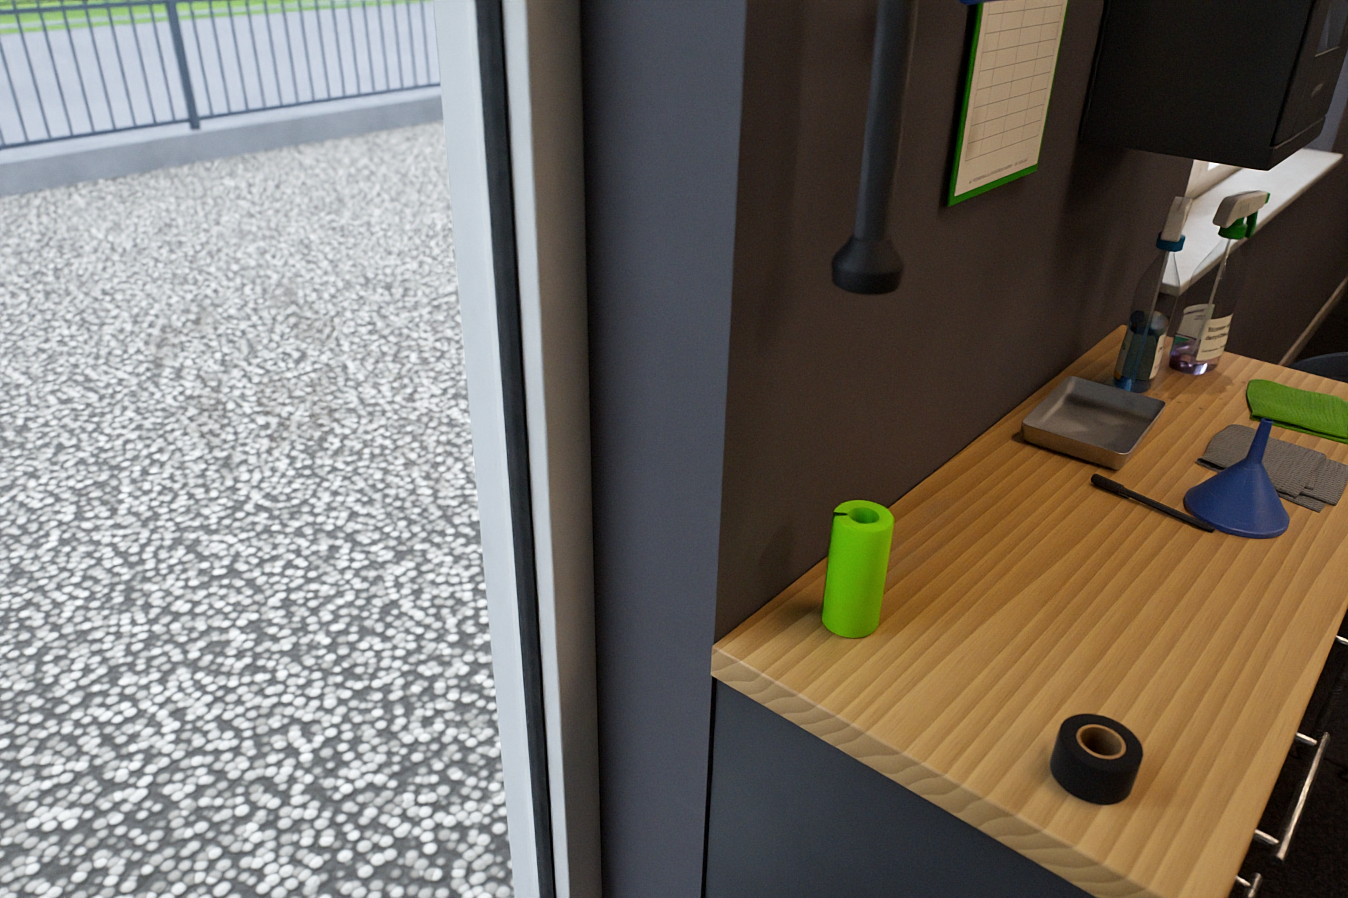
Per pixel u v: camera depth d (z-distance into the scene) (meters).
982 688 0.915
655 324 0.859
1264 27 1.089
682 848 1.142
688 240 0.800
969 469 1.269
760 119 0.743
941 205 1.028
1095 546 1.122
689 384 0.859
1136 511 1.189
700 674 0.999
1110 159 1.394
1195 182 2.367
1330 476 1.265
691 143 0.762
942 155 0.992
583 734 1.141
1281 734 0.870
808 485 1.009
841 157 0.848
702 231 0.787
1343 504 1.213
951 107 0.972
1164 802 0.801
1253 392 1.478
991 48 0.972
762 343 0.851
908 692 0.908
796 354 0.902
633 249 0.843
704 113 0.743
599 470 0.984
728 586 0.951
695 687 1.012
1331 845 1.864
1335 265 4.018
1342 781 2.004
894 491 1.190
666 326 0.851
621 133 0.804
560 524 0.980
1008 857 0.825
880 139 0.732
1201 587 1.058
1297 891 1.775
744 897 1.105
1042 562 1.093
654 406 0.898
